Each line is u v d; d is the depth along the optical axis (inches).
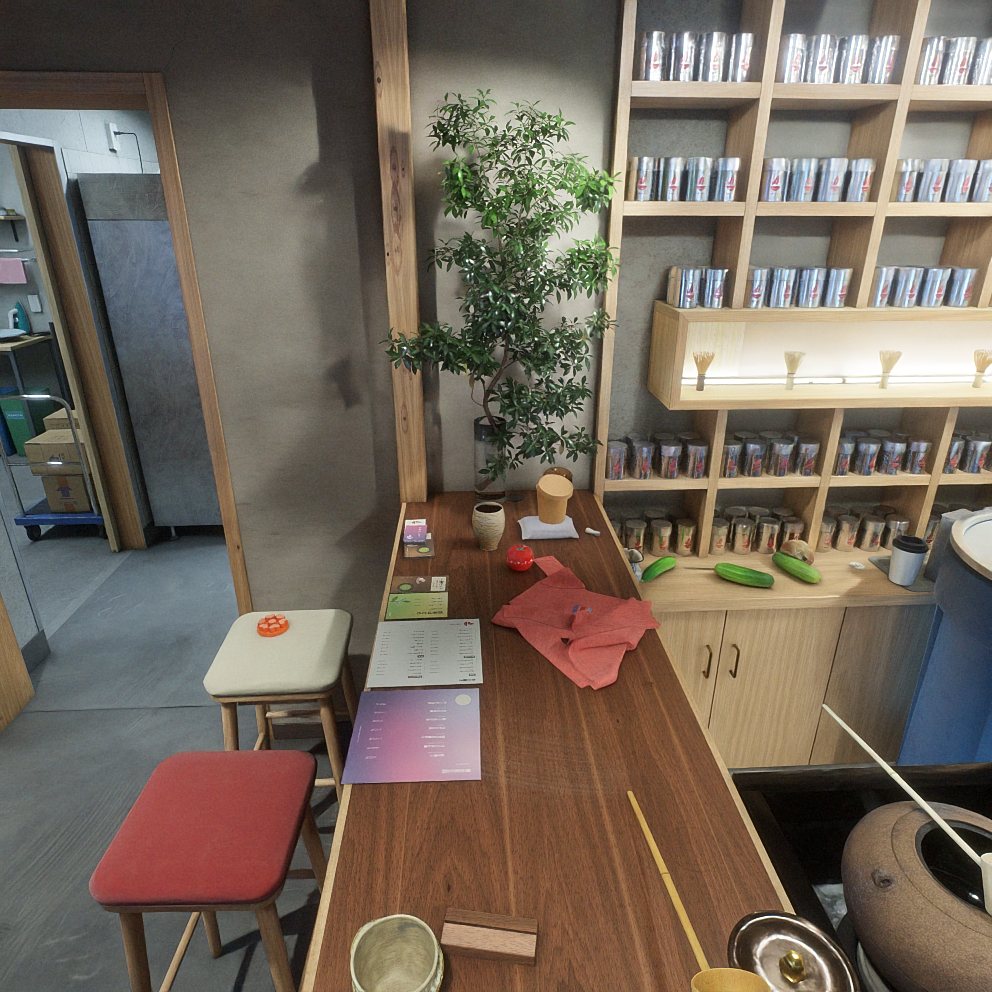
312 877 61.38
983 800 40.39
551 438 69.25
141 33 61.54
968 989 28.36
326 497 80.50
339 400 75.95
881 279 72.77
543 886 33.67
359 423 77.13
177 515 148.03
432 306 72.47
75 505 148.63
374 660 50.50
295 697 65.99
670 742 42.83
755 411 86.26
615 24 63.28
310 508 80.95
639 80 64.71
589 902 32.90
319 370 74.50
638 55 64.21
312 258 69.91
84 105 70.24
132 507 143.37
